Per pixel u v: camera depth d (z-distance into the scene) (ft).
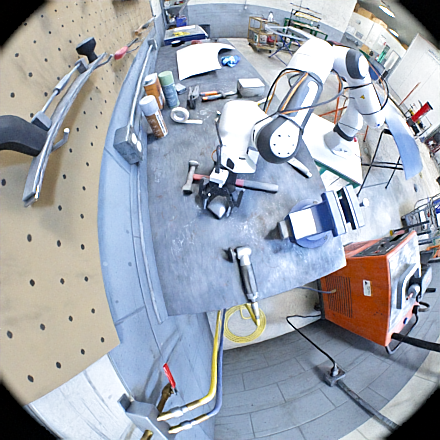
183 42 3.081
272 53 7.976
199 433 0.632
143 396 0.544
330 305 3.202
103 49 0.632
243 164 1.227
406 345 0.857
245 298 1.604
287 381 1.903
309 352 2.612
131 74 1.518
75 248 0.564
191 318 2.536
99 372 0.394
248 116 1.116
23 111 0.191
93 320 0.515
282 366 2.462
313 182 1.937
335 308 2.976
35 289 0.263
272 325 4.048
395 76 6.121
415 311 1.141
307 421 0.700
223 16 6.396
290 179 1.940
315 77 0.759
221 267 1.687
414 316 1.306
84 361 0.317
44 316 0.253
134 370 0.658
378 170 5.463
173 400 0.795
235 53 2.887
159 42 3.470
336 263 1.680
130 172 1.543
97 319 0.546
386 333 1.250
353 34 7.688
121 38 0.856
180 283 1.639
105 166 1.062
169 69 2.654
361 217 1.118
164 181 1.922
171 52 2.989
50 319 0.275
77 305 0.457
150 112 1.589
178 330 1.761
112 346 0.546
